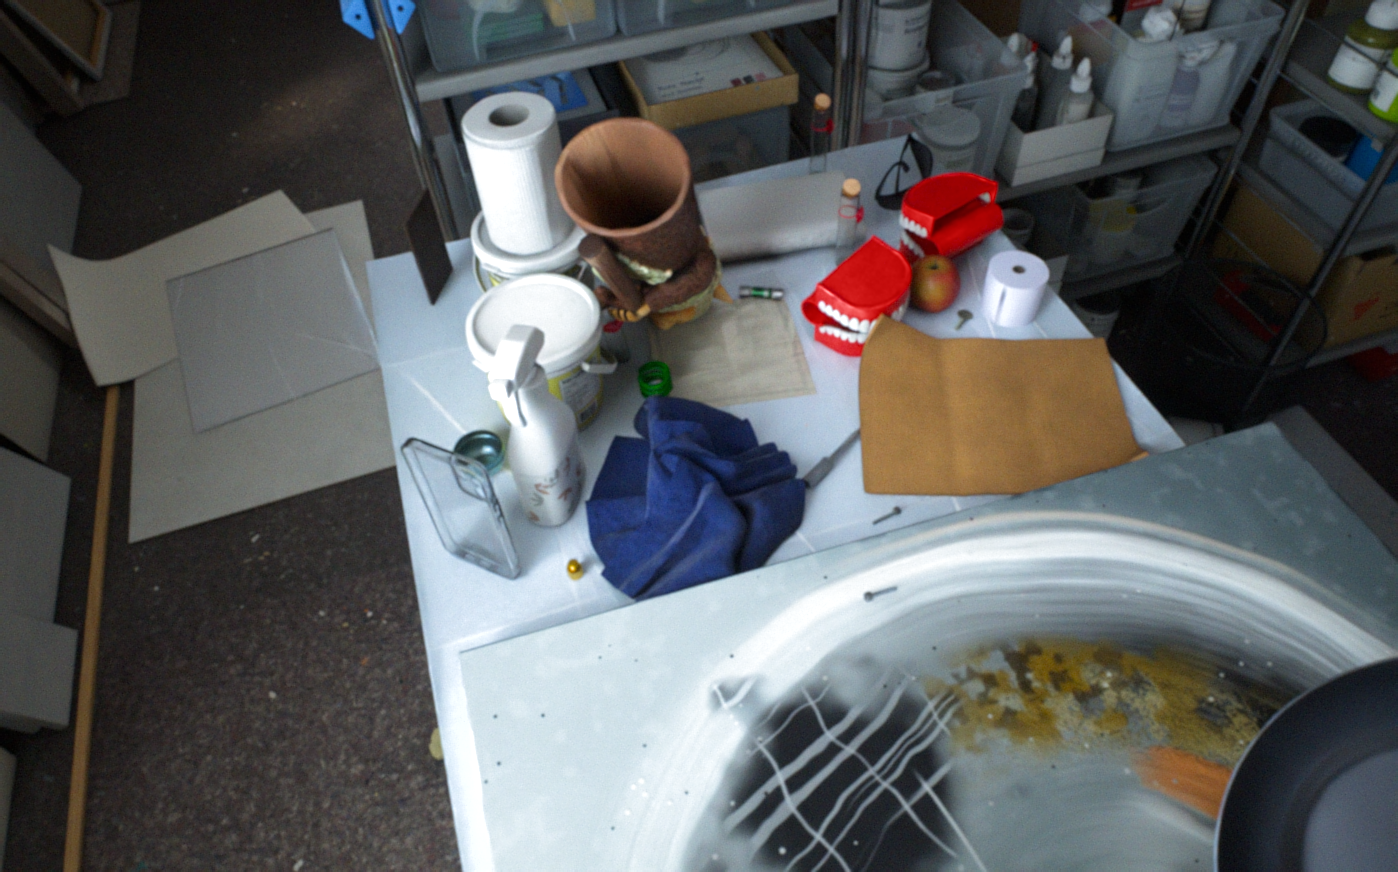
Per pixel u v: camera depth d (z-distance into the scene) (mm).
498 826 706
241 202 2663
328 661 1732
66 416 2164
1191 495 863
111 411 2148
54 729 1672
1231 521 843
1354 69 1548
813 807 702
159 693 1707
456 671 836
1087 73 1555
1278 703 733
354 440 2066
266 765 1612
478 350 911
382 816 1547
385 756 1612
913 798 702
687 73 1412
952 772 713
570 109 1356
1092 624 785
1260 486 865
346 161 2766
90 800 1586
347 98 2992
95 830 1554
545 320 940
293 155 2801
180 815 1563
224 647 1761
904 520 914
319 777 1594
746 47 1453
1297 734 632
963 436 966
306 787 1584
